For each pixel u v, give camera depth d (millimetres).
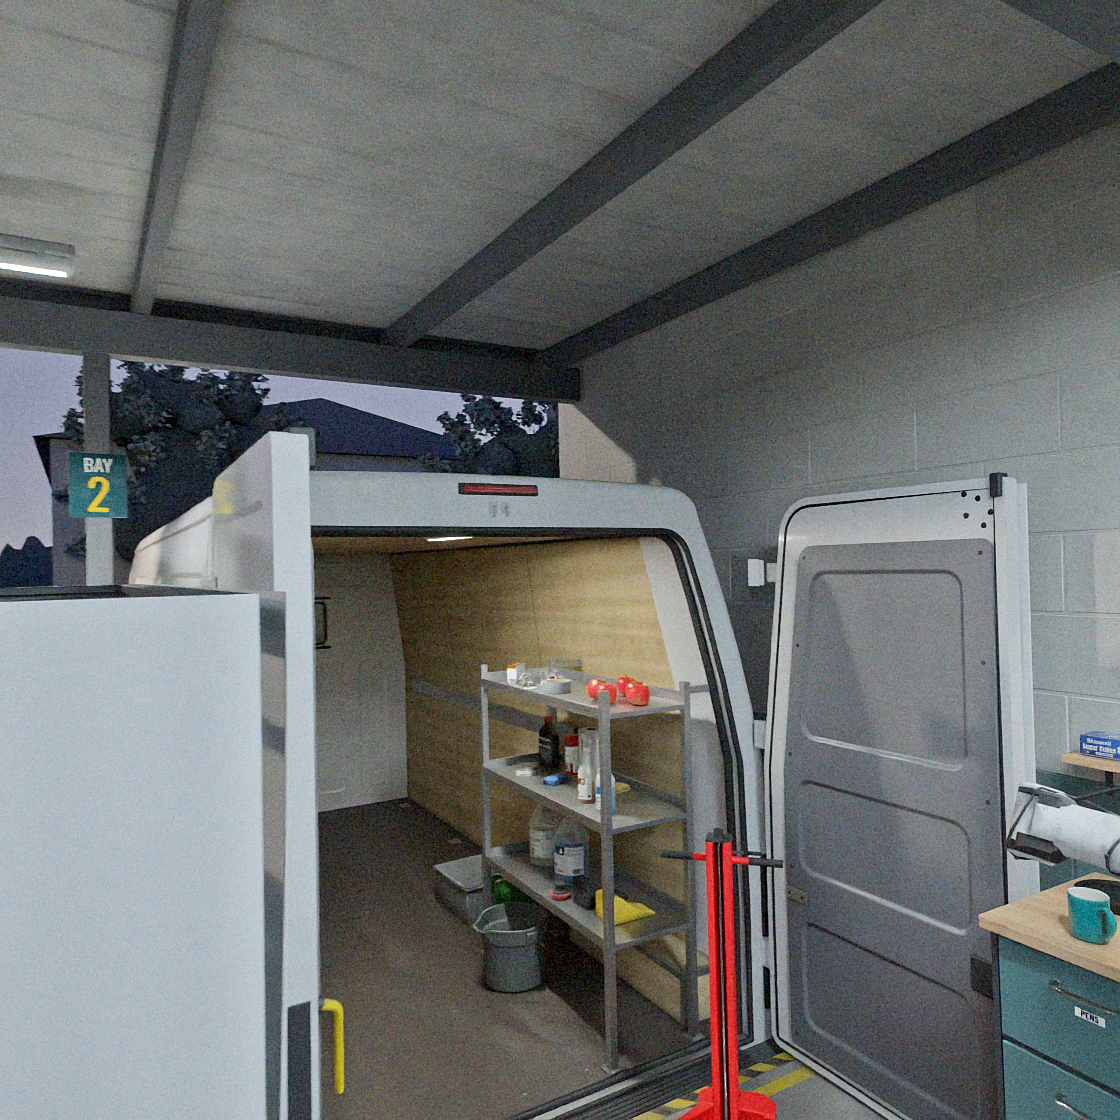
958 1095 2338
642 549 3398
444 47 1909
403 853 5013
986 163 2314
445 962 3617
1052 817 1409
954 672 2319
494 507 2743
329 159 2409
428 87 2073
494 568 4653
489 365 4206
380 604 6174
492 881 3889
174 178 2262
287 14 1790
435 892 4398
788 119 2249
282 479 1251
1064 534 2290
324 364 3781
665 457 3835
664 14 1813
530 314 3900
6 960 556
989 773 2227
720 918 2178
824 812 2724
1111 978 1724
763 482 3285
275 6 1765
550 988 3375
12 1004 558
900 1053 2495
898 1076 2503
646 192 2669
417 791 6056
